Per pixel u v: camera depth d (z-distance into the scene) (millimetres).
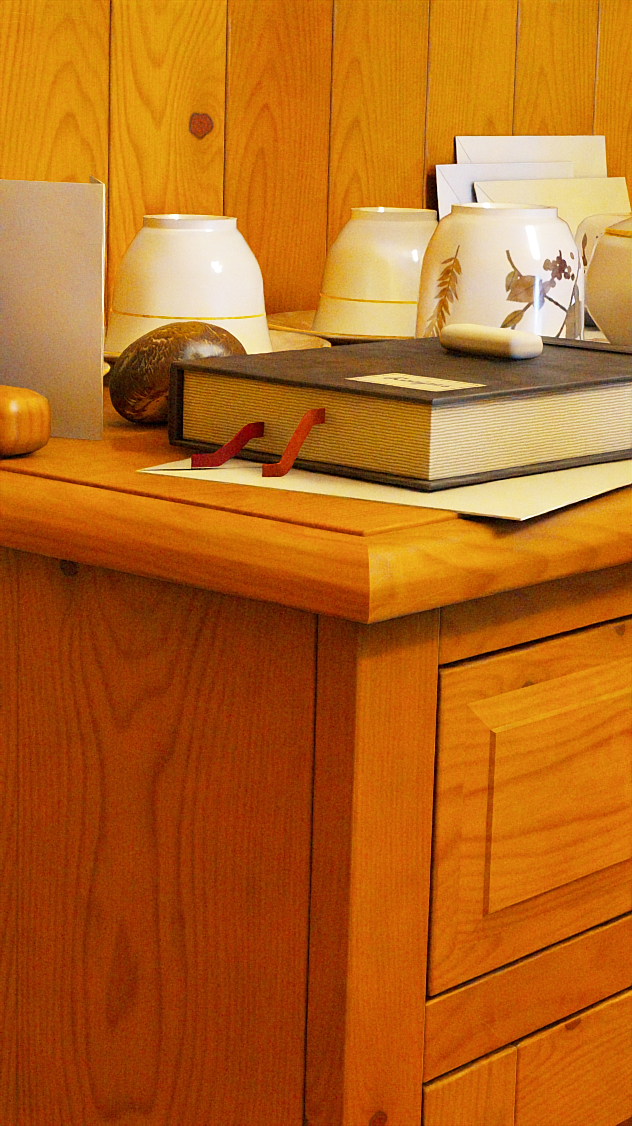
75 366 1016
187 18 1338
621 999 1014
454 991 922
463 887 913
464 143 1536
